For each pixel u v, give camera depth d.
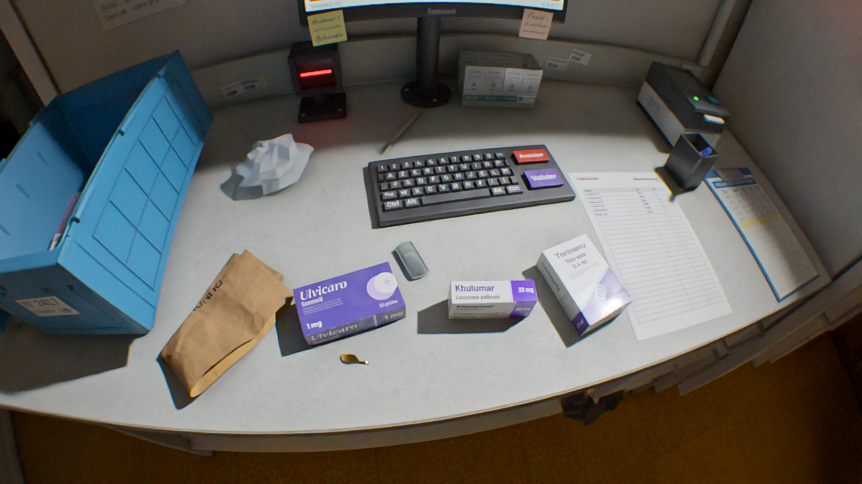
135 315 0.318
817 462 0.890
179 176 0.450
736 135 0.744
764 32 0.548
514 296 0.404
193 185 0.554
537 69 0.619
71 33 0.451
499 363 0.402
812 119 0.485
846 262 0.440
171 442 0.828
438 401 0.376
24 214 0.350
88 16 0.442
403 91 0.695
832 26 0.364
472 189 0.536
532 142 0.626
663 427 1.133
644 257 0.489
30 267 0.217
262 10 0.569
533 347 0.413
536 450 1.125
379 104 0.680
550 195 0.536
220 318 0.408
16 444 0.873
